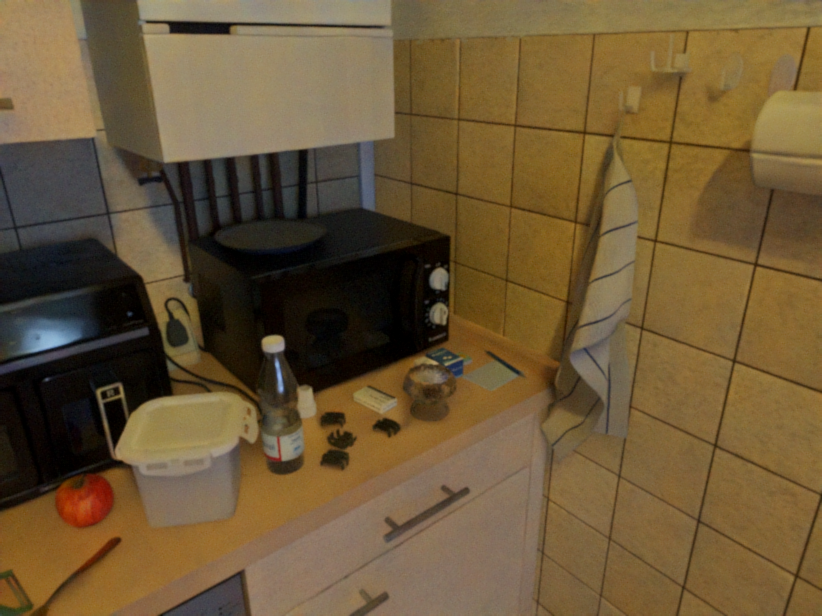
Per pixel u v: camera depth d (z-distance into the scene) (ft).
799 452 2.929
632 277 3.226
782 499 3.053
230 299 3.731
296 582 3.063
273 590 2.977
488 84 3.863
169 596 2.515
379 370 4.155
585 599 4.361
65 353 2.822
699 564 3.533
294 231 4.185
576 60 3.335
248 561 2.733
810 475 2.916
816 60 2.483
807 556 3.027
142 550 2.660
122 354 3.027
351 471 3.153
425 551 3.698
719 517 3.355
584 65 3.305
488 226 4.180
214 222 4.224
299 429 3.089
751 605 3.337
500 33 3.720
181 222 4.122
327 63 3.356
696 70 2.857
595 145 3.374
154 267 4.175
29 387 2.773
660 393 3.448
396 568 3.562
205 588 2.623
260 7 3.045
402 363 4.246
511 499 4.164
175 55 2.871
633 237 3.117
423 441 3.392
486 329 4.448
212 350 4.263
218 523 2.810
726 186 2.883
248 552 2.717
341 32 3.360
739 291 2.958
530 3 3.500
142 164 3.448
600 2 3.168
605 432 3.782
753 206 2.812
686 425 3.370
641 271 3.348
